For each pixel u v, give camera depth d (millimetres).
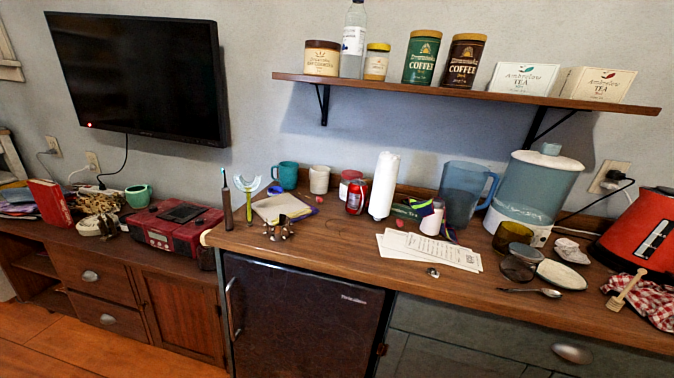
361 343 678
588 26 680
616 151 773
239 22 884
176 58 869
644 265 616
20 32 1114
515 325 560
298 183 1019
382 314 790
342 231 714
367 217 805
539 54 726
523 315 511
